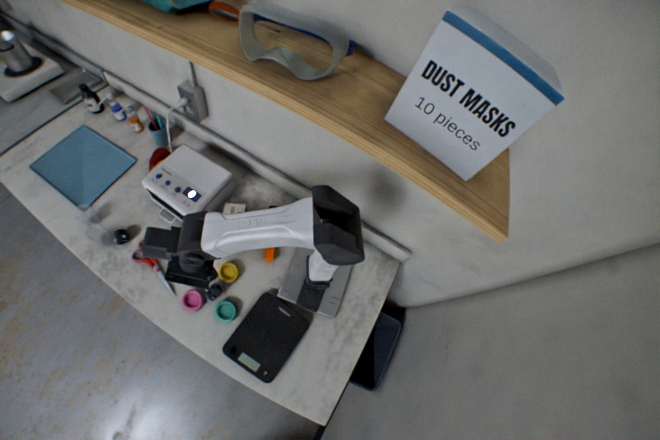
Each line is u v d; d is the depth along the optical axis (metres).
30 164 0.618
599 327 0.367
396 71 0.382
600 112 0.260
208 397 1.171
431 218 0.640
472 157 0.266
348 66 0.342
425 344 0.919
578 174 0.341
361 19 0.334
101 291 1.221
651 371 0.256
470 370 0.625
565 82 0.261
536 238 0.497
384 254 0.858
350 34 0.362
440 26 0.185
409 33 0.321
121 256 0.611
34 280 1.103
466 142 0.257
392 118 0.293
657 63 0.185
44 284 1.116
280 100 0.282
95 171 0.681
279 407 1.252
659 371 0.247
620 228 0.359
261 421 1.191
